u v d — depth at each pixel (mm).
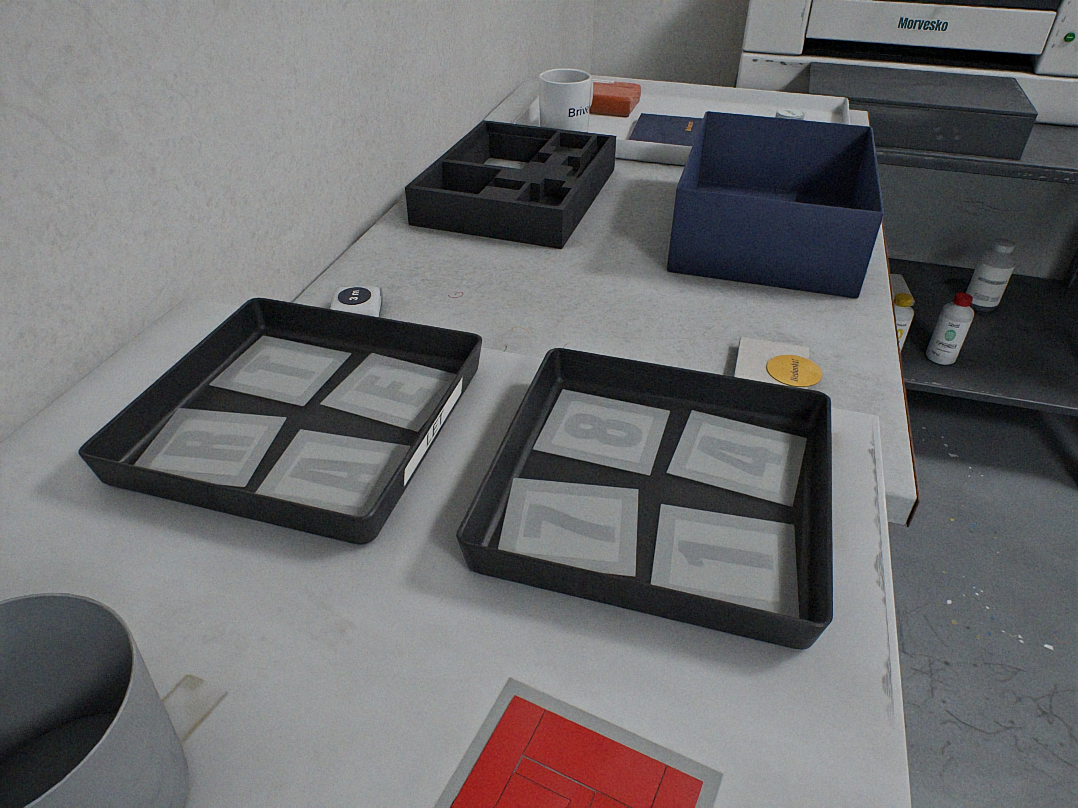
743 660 403
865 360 757
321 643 410
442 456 525
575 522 471
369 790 350
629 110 1295
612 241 954
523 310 826
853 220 799
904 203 2110
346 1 893
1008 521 1679
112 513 482
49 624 333
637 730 373
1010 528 1663
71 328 601
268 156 803
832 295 854
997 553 1608
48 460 520
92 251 607
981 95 1414
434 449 531
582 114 1193
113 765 282
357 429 542
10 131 523
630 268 900
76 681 356
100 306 625
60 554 456
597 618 423
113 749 280
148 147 644
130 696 289
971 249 2131
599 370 573
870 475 513
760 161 1053
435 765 359
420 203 963
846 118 1250
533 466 514
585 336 787
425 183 988
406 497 495
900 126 1412
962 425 1934
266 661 401
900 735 371
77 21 558
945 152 1417
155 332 643
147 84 631
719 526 469
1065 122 1526
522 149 1145
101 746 273
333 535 459
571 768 357
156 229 669
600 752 363
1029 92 1513
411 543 465
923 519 1683
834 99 1317
